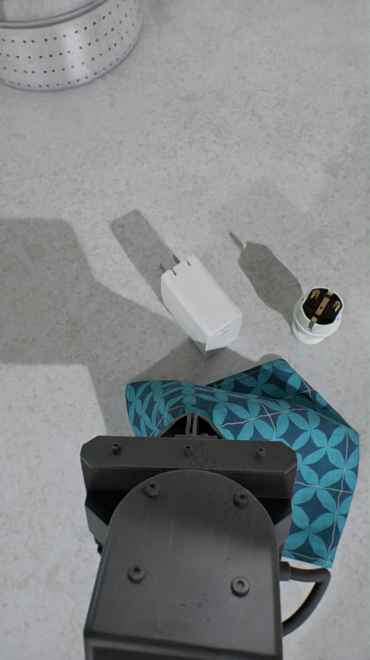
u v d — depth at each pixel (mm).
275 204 552
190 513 196
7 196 560
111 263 532
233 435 378
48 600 431
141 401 453
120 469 285
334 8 643
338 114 589
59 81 584
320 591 274
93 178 566
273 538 190
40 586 434
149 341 504
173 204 554
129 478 289
